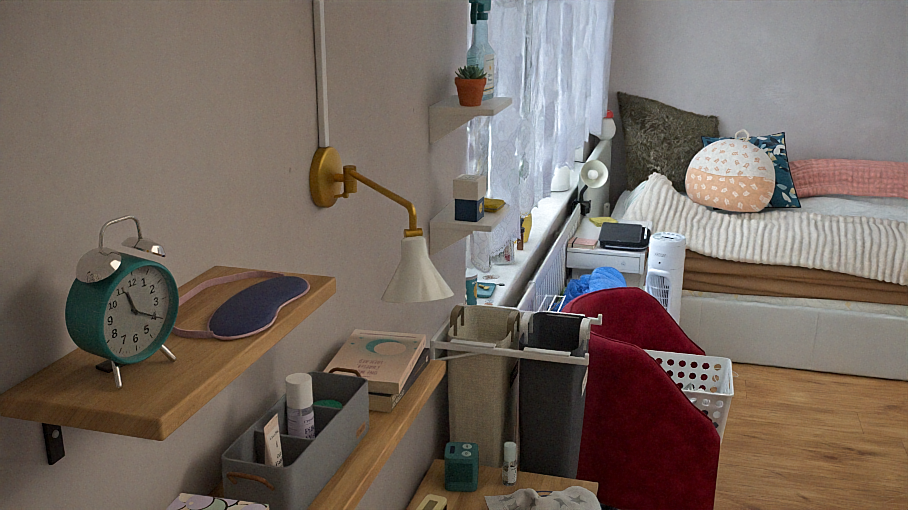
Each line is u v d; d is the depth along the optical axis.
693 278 4.270
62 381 0.844
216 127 1.150
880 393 4.012
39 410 0.807
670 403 2.502
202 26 1.098
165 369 0.870
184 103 1.074
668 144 4.876
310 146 1.431
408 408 1.439
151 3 0.994
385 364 1.481
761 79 4.873
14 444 0.846
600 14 4.204
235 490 1.135
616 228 3.905
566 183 4.136
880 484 3.306
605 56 4.578
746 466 3.423
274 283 1.073
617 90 5.091
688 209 4.290
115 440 0.998
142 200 1.009
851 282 4.092
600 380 2.562
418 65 1.928
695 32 4.891
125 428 0.787
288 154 1.357
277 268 1.354
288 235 1.381
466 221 2.099
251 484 1.125
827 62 4.762
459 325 2.338
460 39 2.234
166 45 1.028
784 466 3.423
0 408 0.819
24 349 0.848
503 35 2.435
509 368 2.279
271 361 1.361
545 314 2.364
